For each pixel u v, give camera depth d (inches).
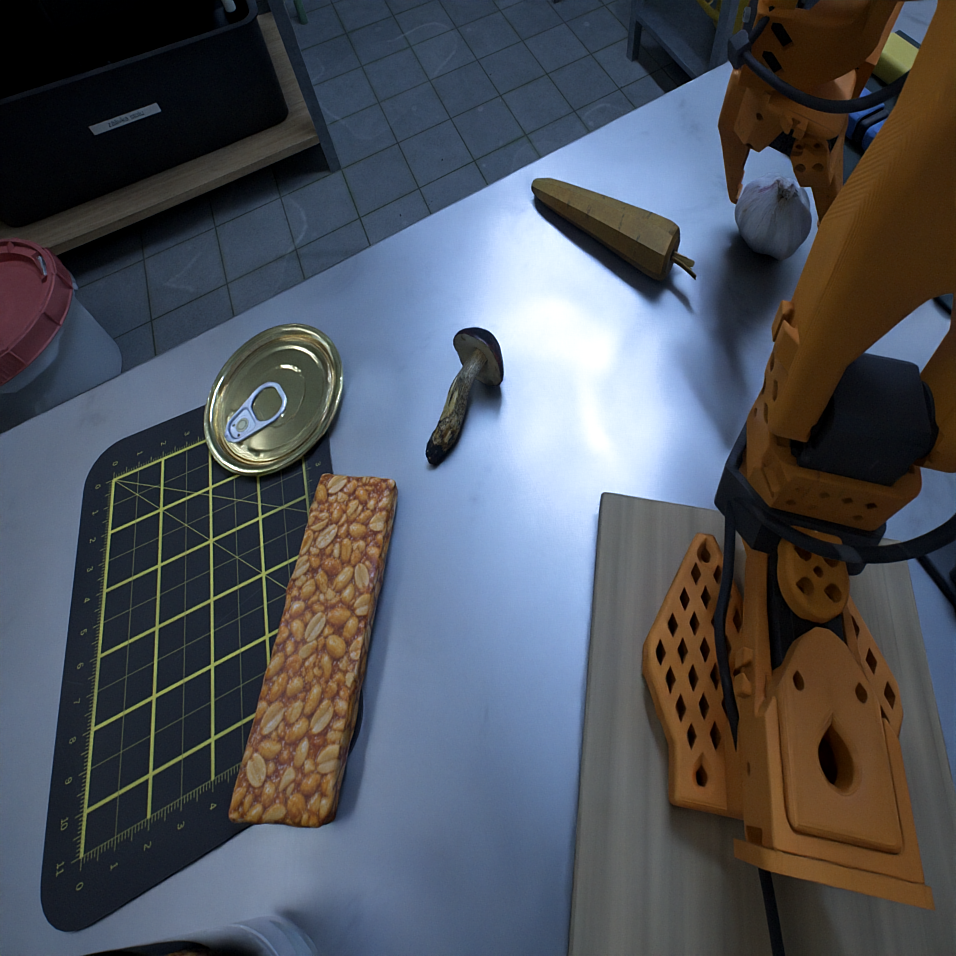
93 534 11.17
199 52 55.13
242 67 58.20
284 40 55.52
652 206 15.85
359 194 65.72
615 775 8.80
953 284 4.97
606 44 80.95
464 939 8.35
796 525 7.82
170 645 10.19
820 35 9.97
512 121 72.35
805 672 7.02
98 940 8.36
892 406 6.36
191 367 13.18
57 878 8.63
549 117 72.78
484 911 8.50
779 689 6.98
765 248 14.19
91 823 8.96
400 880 8.67
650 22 72.57
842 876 6.11
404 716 9.73
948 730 9.68
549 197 15.28
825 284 5.45
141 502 11.49
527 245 15.11
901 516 11.50
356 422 12.51
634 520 10.80
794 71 10.66
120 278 59.35
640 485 11.82
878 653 9.06
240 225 63.20
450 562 11.02
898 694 8.78
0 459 12.05
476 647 10.27
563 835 8.94
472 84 76.16
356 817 9.05
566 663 10.15
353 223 63.44
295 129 63.92
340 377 12.74
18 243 47.79
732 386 13.00
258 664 10.03
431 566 10.98
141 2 65.71
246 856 8.82
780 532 7.45
